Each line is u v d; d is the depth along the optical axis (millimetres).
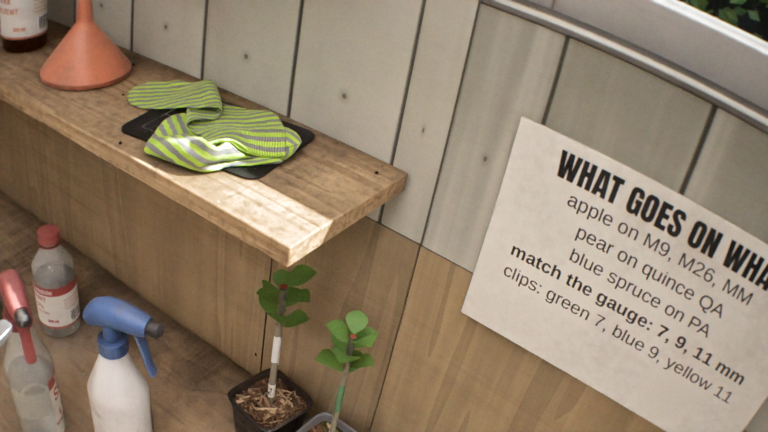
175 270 1085
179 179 655
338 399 805
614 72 538
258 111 762
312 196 660
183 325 1145
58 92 781
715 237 536
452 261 745
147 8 855
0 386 978
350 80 717
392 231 779
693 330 588
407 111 693
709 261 549
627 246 599
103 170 1089
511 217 667
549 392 741
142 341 777
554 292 673
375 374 906
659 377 634
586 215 613
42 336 1071
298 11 715
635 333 632
